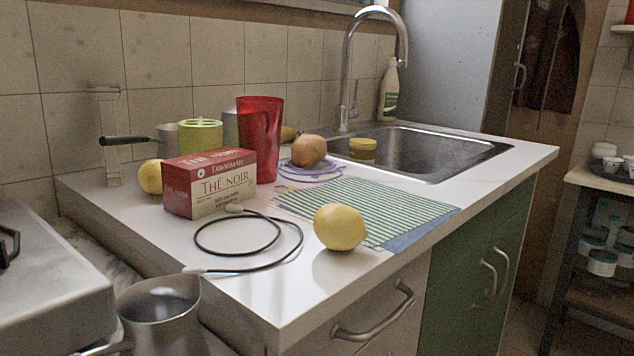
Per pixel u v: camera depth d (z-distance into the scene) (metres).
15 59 0.668
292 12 1.106
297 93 1.182
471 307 1.022
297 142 0.848
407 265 0.662
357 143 1.122
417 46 1.467
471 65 1.354
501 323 1.365
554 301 1.559
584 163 1.593
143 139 0.687
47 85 0.711
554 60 1.741
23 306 0.366
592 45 1.648
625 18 1.470
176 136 0.742
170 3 0.848
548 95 1.782
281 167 0.867
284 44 1.100
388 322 0.548
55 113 0.730
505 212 1.059
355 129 1.297
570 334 1.777
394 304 0.659
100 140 0.620
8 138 0.686
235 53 0.988
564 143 1.782
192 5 0.885
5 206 0.572
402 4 1.473
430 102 1.476
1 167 0.688
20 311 0.359
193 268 0.447
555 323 1.572
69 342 0.388
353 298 0.467
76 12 0.718
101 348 0.310
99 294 0.400
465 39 1.351
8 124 0.682
